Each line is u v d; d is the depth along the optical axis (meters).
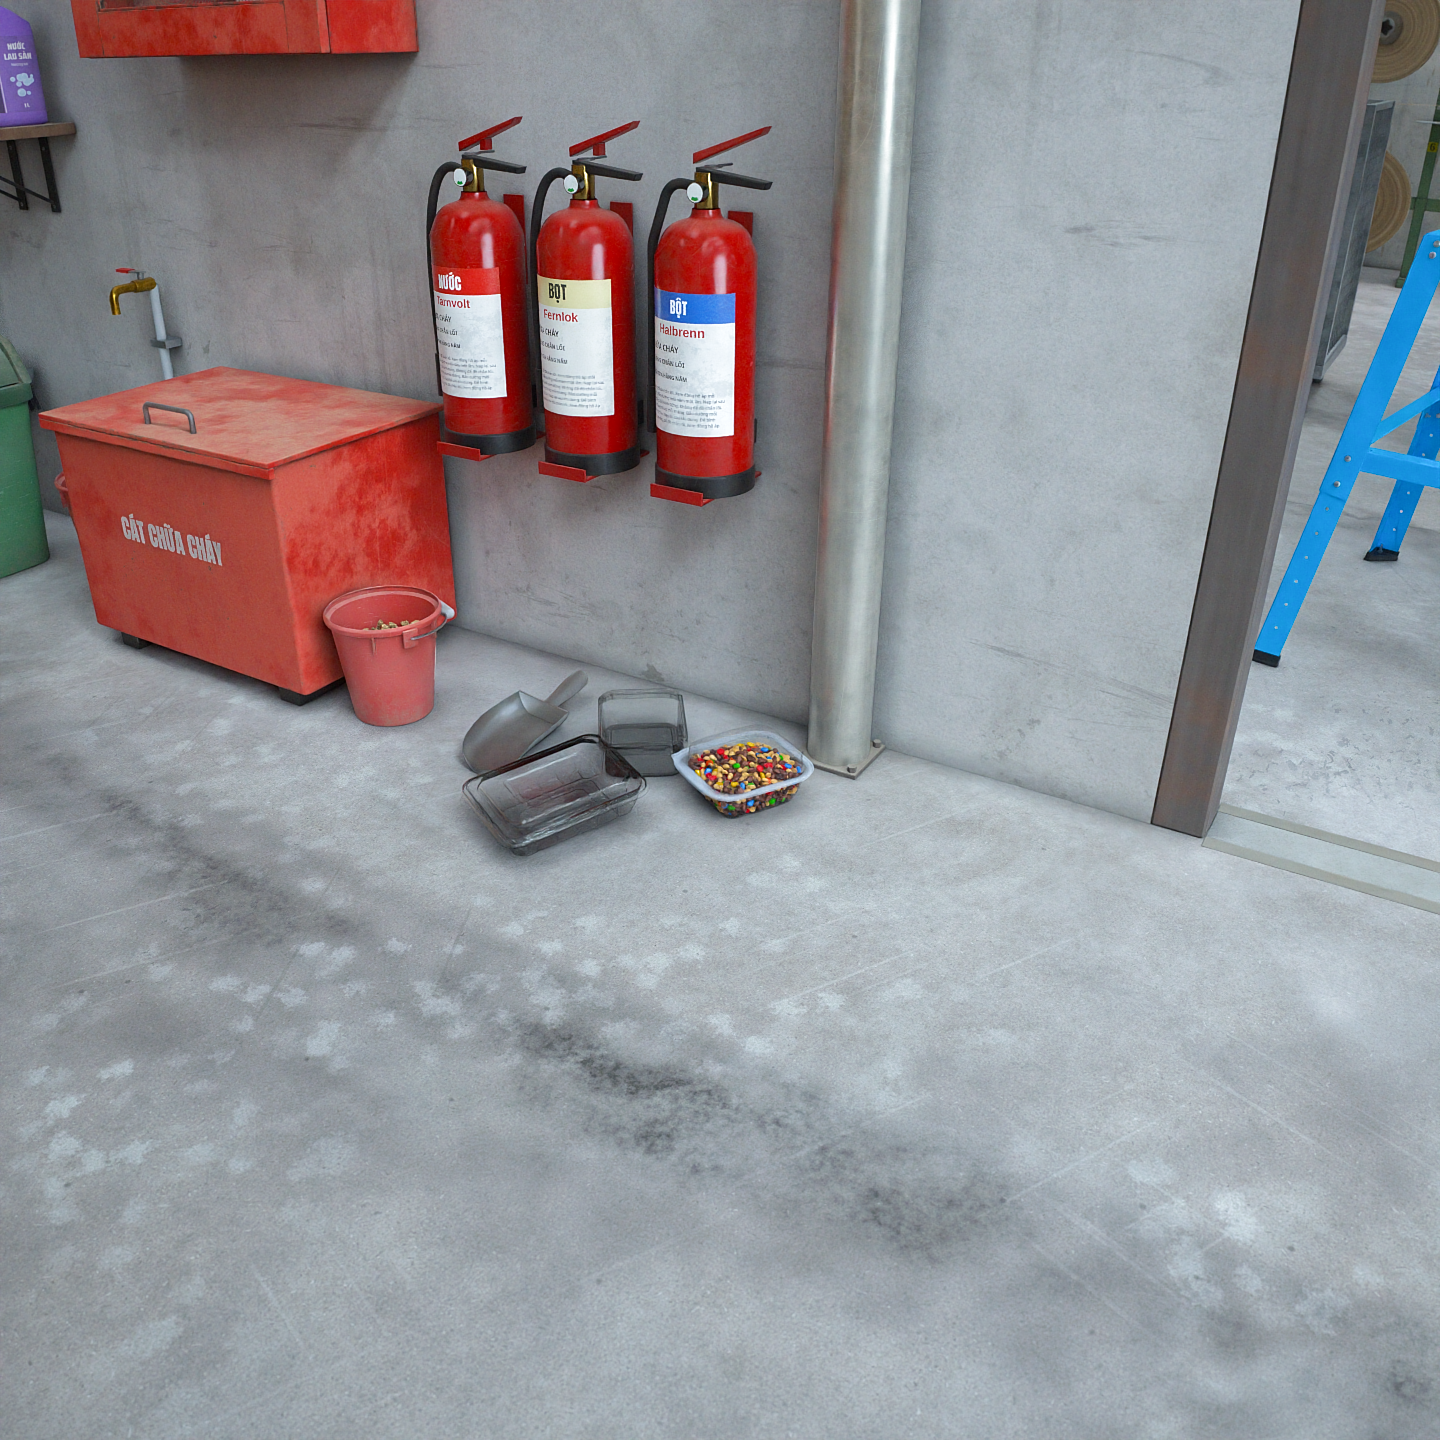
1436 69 6.288
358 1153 1.331
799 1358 1.126
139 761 2.041
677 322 1.775
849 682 1.961
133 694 2.247
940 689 1.997
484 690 2.270
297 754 2.066
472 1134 1.357
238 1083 1.417
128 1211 1.256
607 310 1.870
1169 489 1.686
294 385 2.376
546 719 2.148
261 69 2.197
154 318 2.553
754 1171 1.317
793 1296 1.183
